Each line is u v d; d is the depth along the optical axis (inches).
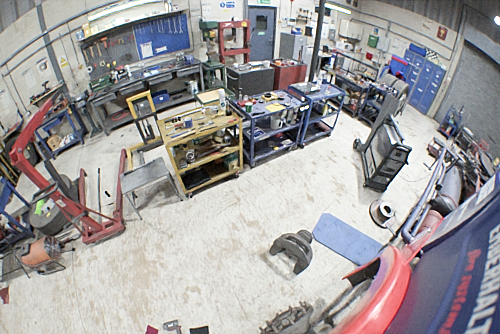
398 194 86.22
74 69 93.00
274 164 102.54
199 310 54.34
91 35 79.71
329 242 70.85
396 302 13.61
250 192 90.08
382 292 15.04
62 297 46.21
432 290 9.78
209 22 110.07
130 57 113.27
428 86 140.68
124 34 98.91
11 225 57.20
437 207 49.96
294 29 167.82
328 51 197.50
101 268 60.64
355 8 172.17
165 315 51.78
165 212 82.11
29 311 32.49
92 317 44.76
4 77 48.37
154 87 145.23
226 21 127.73
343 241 70.57
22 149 27.51
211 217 80.96
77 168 101.73
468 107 105.42
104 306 49.57
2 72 44.42
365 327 11.99
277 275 63.60
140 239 72.21
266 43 169.94
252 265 66.60
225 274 64.15
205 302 56.54
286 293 58.66
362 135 123.12
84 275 56.66
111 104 131.98
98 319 44.97
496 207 6.42
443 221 21.00
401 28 141.85
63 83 93.01
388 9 140.27
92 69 102.40
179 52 133.68
